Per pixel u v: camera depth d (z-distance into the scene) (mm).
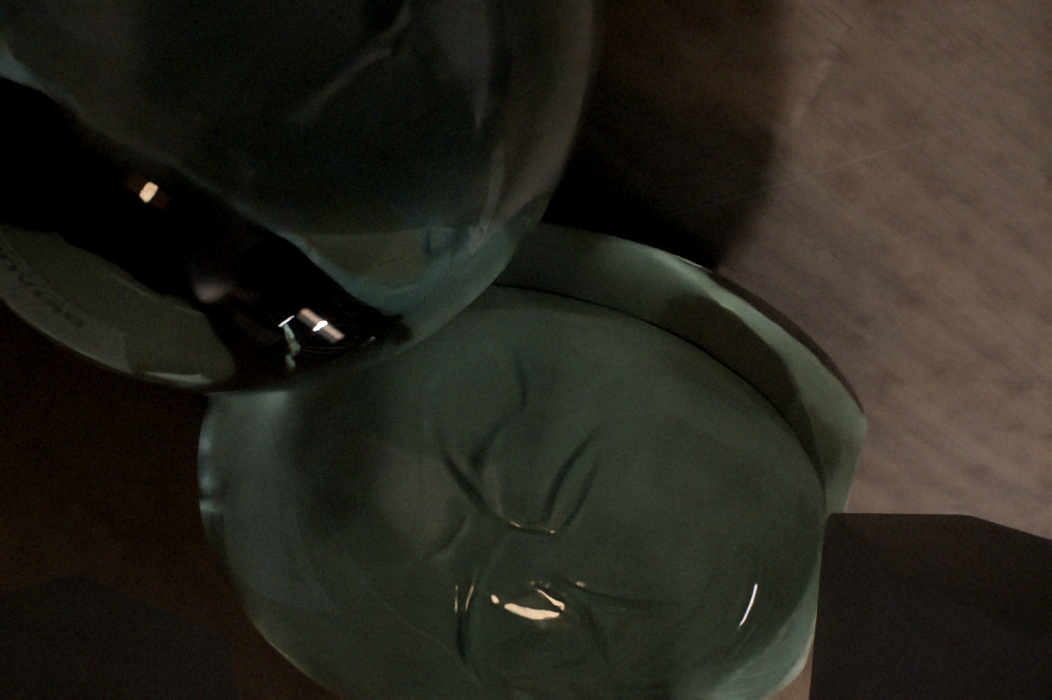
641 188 240
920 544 139
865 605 138
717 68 223
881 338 248
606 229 247
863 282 241
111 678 111
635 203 242
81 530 272
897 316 244
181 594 278
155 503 281
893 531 144
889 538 141
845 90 220
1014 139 219
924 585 127
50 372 280
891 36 213
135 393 288
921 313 243
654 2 218
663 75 226
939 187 227
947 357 247
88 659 116
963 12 208
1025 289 235
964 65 213
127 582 273
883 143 224
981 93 215
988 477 262
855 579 142
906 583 127
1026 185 223
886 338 247
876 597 135
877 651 134
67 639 120
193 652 115
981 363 246
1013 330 240
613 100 230
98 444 280
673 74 225
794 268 243
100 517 275
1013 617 119
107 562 272
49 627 123
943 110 218
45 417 276
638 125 232
